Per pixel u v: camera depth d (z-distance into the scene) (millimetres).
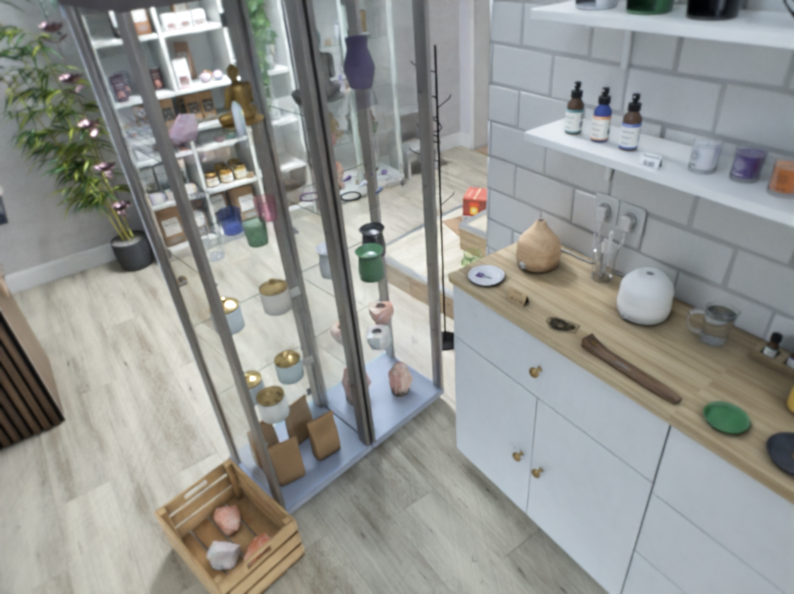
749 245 1326
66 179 3217
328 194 1614
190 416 2545
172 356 2913
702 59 1253
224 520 2004
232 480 2076
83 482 2276
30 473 2333
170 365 2853
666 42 1305
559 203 1775
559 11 1280
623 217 1552
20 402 2403
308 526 2043
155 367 2848
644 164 1264
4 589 1920
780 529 1102
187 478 2258
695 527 1292
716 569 1288
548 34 1567
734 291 1405
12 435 2444
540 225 1647
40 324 3238
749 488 1126
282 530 1805
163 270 1718
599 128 1379
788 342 1339
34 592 1904
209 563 1936
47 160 3349
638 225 1551
